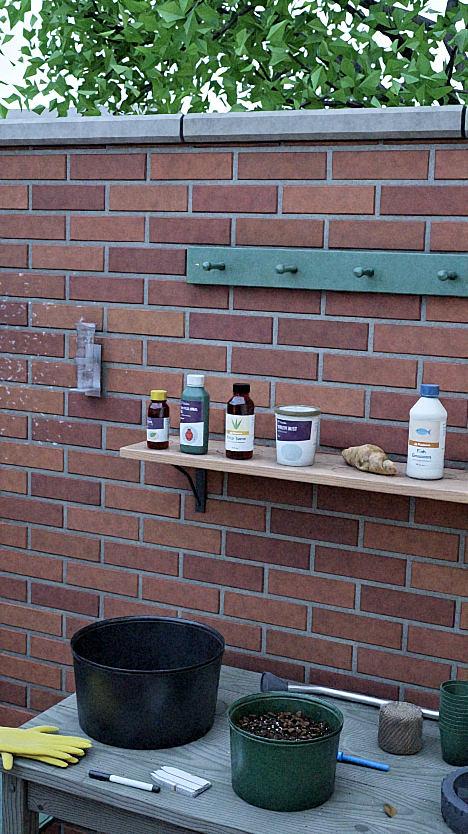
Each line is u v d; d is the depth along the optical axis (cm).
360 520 224.0
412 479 201.5
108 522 252.1
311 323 223.4
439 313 211.0
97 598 256.0
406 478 202.3
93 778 186.3
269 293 226.8
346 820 175.1
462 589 215.5
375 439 219.9
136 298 241.5
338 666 229.9
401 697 224.6
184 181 233.0
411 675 222.6
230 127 223.5
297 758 175.1
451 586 216.5
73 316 249.6
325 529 227.4
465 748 193.9
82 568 256.9
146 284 240.3
